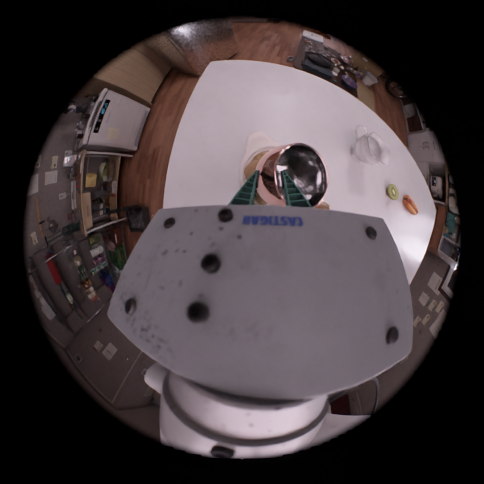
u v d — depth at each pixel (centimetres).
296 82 17.4
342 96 15.3
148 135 101.5
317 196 14.8
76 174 44.0
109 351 69.6
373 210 28.0
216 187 33.7
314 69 29.2
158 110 87.4
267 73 17.2
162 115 90.9
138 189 129.1
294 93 19.7
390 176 21.6
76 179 46.6
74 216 59.2
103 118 34.2
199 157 31.1
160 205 133.1
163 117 92.1
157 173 119.4
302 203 9.2
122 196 136.0
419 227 21.6
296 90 19.0
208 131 27.9
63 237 49.9
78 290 74.4
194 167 32.3
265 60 48.8
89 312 88.8
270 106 23.1
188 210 5.8
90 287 85.9
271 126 25.7
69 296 43.0
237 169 31.3
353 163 24.8
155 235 5.1
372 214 28.6
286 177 12.3
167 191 35.7
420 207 18.4
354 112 16.9
